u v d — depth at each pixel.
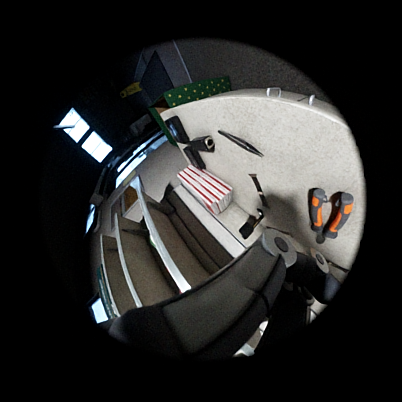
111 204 0.996
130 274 0.258
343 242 0.058
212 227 0.465
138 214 0.714
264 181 0.202
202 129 0.233
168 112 0.268
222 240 0.420
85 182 2.748
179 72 0.589
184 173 0.510
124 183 1.128
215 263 0.387
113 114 2.773
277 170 0.149
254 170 0.206
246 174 0.243
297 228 0.187
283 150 0.110
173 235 0.420
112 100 2.057
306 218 0.142
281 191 0.173
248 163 0.205
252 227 0.307
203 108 0.162
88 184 2.911
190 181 0.464
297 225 0.181
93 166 3.600
